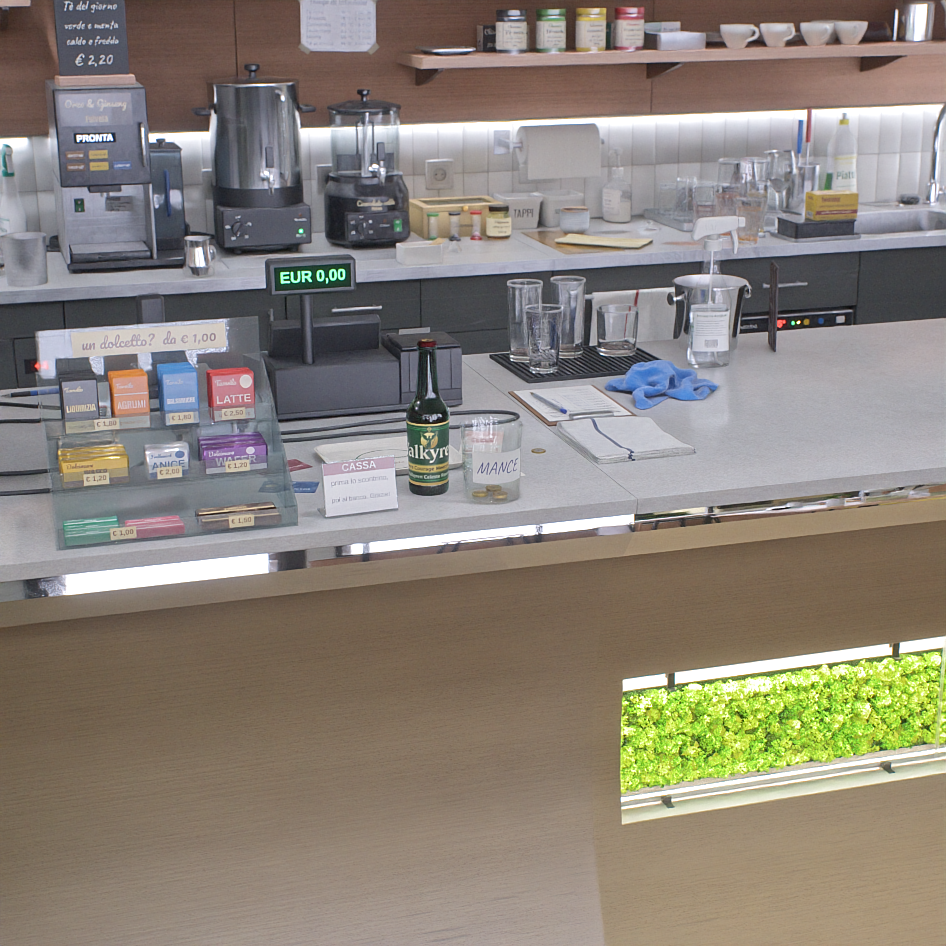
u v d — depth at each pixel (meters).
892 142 5.206
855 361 3.231
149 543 2.259
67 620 2.324
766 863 2.852
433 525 2.350
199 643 2.425
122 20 4.121
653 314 4.413
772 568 2.669
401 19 4.644
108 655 2.390
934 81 5.177
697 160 5.036
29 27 4.369
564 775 2.727
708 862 2.823
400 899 2.674
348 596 2.446
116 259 4.174
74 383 2.340
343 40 4.613
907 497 2.581
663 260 4.424
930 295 4.716
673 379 3.026
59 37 4.077
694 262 4.474
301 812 2.606
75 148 4.057
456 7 4.679
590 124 4.787
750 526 2.527
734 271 4.516
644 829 2.787
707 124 5.009
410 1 4.637
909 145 5.226
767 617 2.730
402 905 2.675
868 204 5.194
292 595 2.412
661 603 2.646
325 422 2.836
